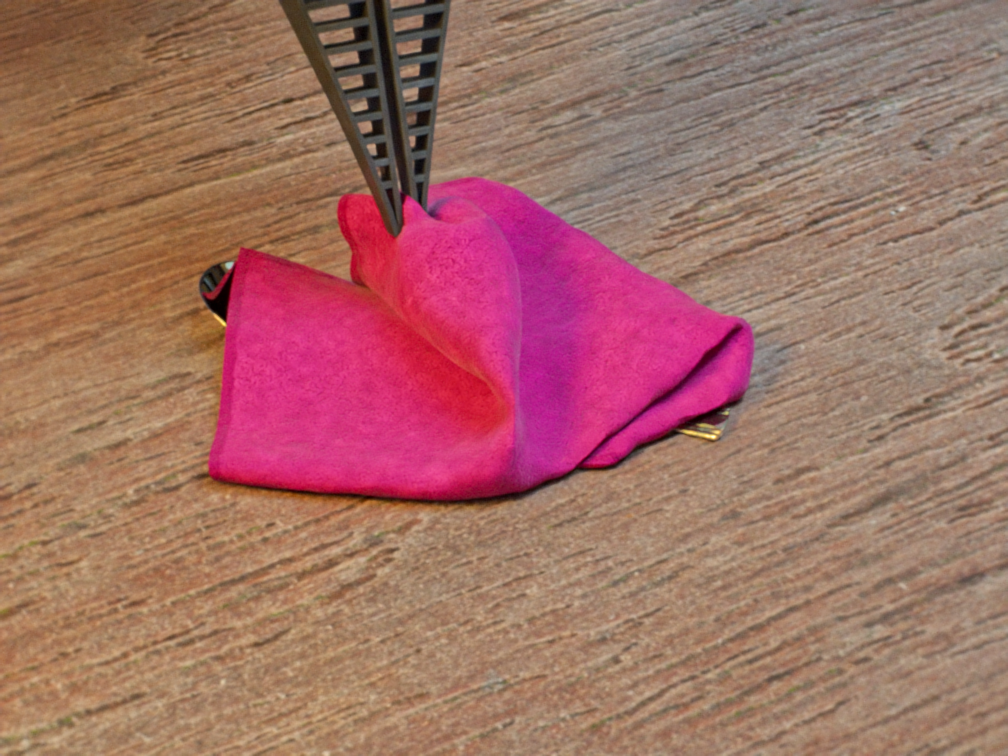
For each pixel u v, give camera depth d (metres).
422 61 0.942
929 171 1.064
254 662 0.857
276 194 1.066
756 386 0.960
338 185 1.069
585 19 1.164
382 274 0.971
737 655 0.852
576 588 0.879
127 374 0.977
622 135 1.091
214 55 1.151
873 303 0.996
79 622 0.874
